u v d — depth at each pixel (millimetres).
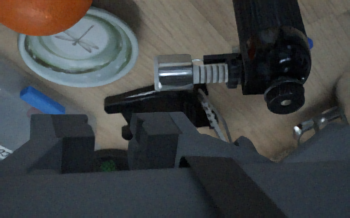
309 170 105
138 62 473
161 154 137
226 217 76
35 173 106
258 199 85
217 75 296
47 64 446
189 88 297
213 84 506
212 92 517
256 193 87
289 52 287
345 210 93
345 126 378
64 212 82
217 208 89
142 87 504
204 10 424
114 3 413
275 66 287
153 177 95
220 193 86
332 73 502
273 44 289
